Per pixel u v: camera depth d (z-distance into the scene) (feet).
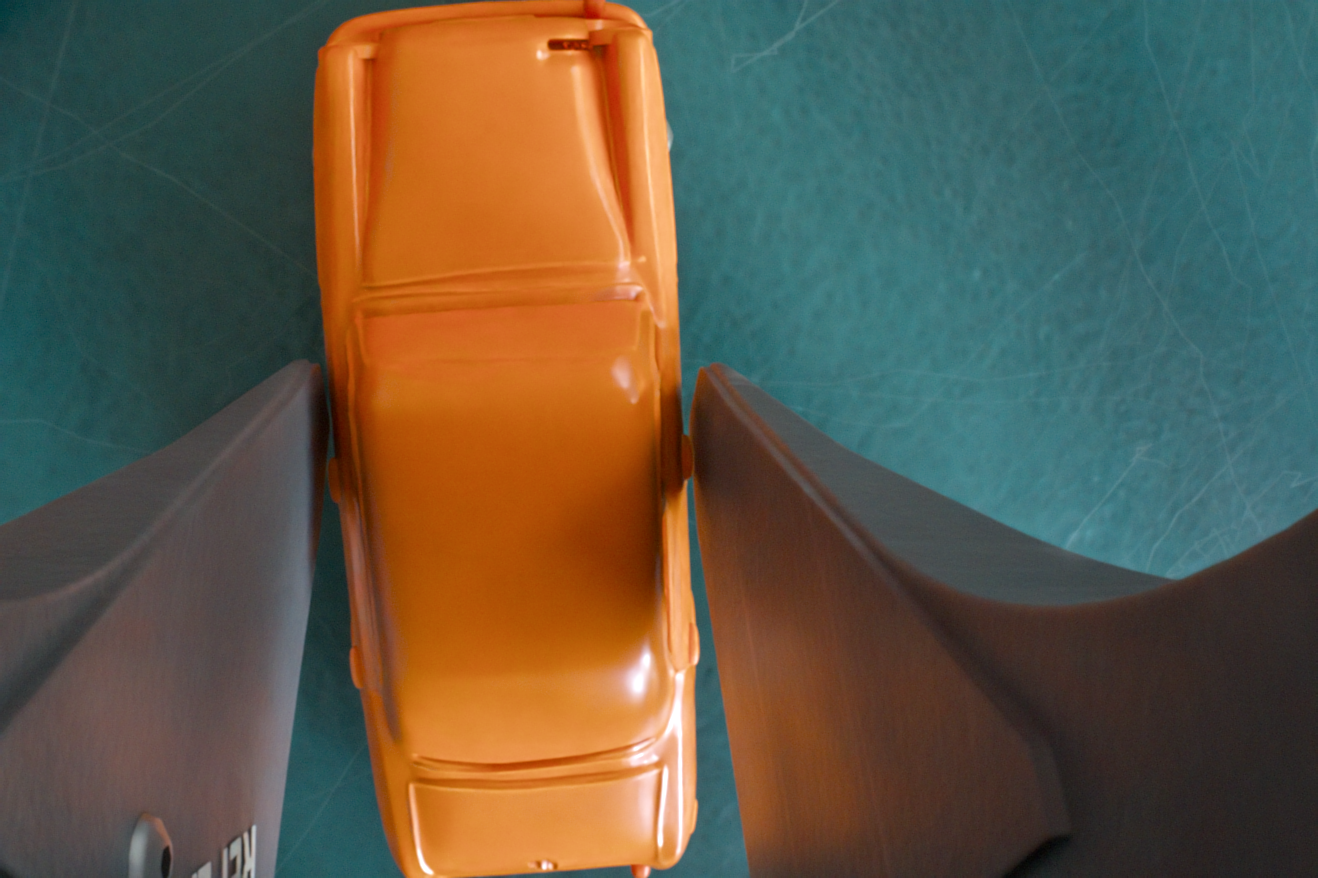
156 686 0.262
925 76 0.552
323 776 0.568
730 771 0.586
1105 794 0.172
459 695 0.436
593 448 0.423
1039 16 0.553
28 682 0.198
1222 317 0.585
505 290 0.444
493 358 0.423
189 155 0.518
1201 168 0.569
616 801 0.492
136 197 0.518
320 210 0.453
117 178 0.516
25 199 0.513
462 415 0.417
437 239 0.443
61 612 0.214
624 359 0.429
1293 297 0.583
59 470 0.534
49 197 0.514
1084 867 0.178
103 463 0.535
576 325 0.435
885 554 0.270
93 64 0.507
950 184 0.558
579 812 0.491
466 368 0.421
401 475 0.420
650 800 0.497
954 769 0.222
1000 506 0.574
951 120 0.556
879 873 0.267
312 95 0.518
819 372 0.554
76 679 0.213
